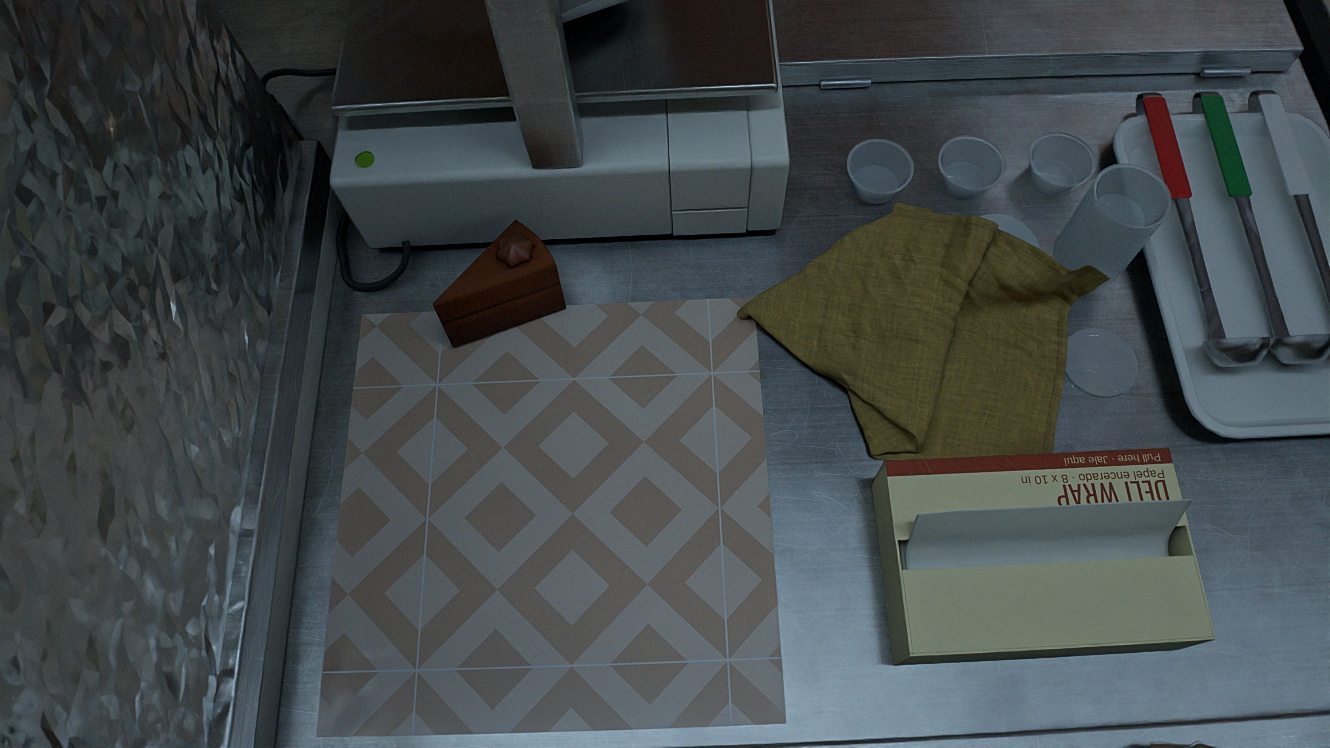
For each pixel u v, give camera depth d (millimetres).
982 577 648
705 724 667
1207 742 588
